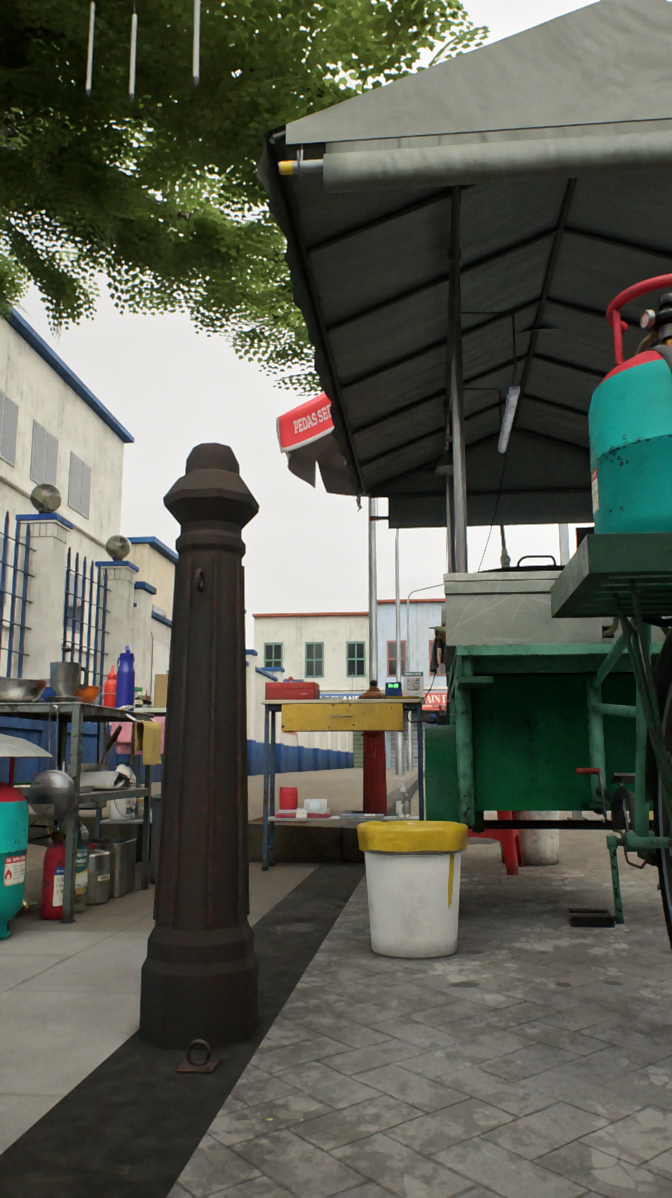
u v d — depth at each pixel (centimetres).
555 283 330.6
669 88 196.3
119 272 1044.1
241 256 1025.9
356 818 428.2
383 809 594.2
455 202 237.6
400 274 283.8
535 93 199.4
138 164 860.8
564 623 249.4
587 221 288.8
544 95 199.1
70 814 294.4
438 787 285.4
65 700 304.1
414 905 235.6
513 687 273.6
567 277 323.9
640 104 196.4
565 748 269.0
